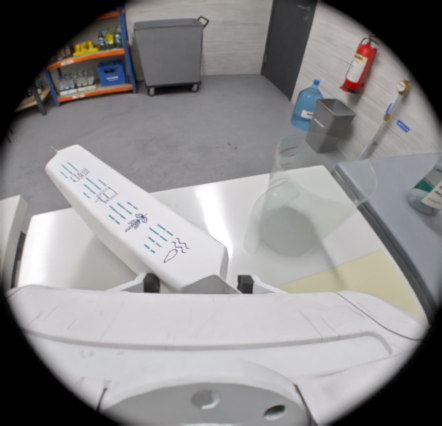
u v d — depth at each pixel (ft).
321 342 0.241
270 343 0.232
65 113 6.856
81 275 0.884
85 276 0.883
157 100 7.573
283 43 7.693
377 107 4.762
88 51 6.269
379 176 1.454
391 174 1.485
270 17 7.868
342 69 5.451
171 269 0.427
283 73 8.268
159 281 0.475
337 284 0.940
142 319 0.256
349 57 5.077
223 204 1.186
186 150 5.838
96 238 1.001
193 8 6.993
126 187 0.555
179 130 6.415
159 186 4.955
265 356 0.218
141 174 5.157
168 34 6.031
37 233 0.985
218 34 8.086
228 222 1.114
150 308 0.283
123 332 0.227
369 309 0.301
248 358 0.214
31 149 5.577
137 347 0.213
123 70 7.389
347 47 5.009
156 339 0.223
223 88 8.557
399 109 4.200
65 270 0.889
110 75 7.290
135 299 0.301
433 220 1.238
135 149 5.734
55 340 0.200
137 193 0.544
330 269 0.984
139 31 5.683
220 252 0.457
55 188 4.712
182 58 6.821
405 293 0.921
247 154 5.917
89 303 0.275
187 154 5.736
